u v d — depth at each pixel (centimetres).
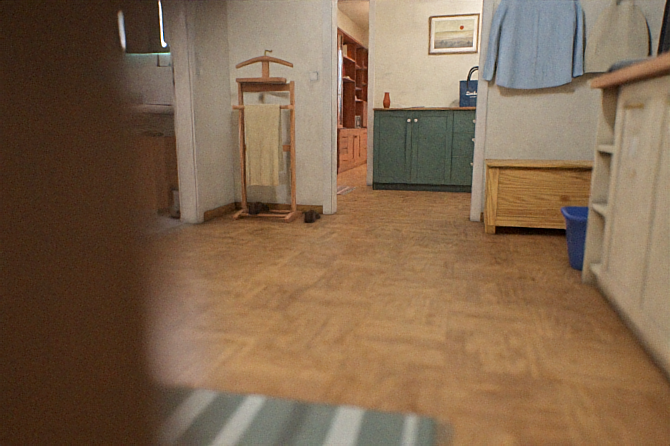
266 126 363.4
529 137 357.1
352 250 289.8
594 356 159.2
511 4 338.0
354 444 114.2
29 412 7.8
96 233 8.9
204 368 150.7
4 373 7.3
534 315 192.5
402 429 119.8
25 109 7.4
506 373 148.1
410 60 553.7
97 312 9.1
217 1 10.4
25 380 7.7
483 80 356.3
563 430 121.1
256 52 395.1
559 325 183.2
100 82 8.9
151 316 10.6
